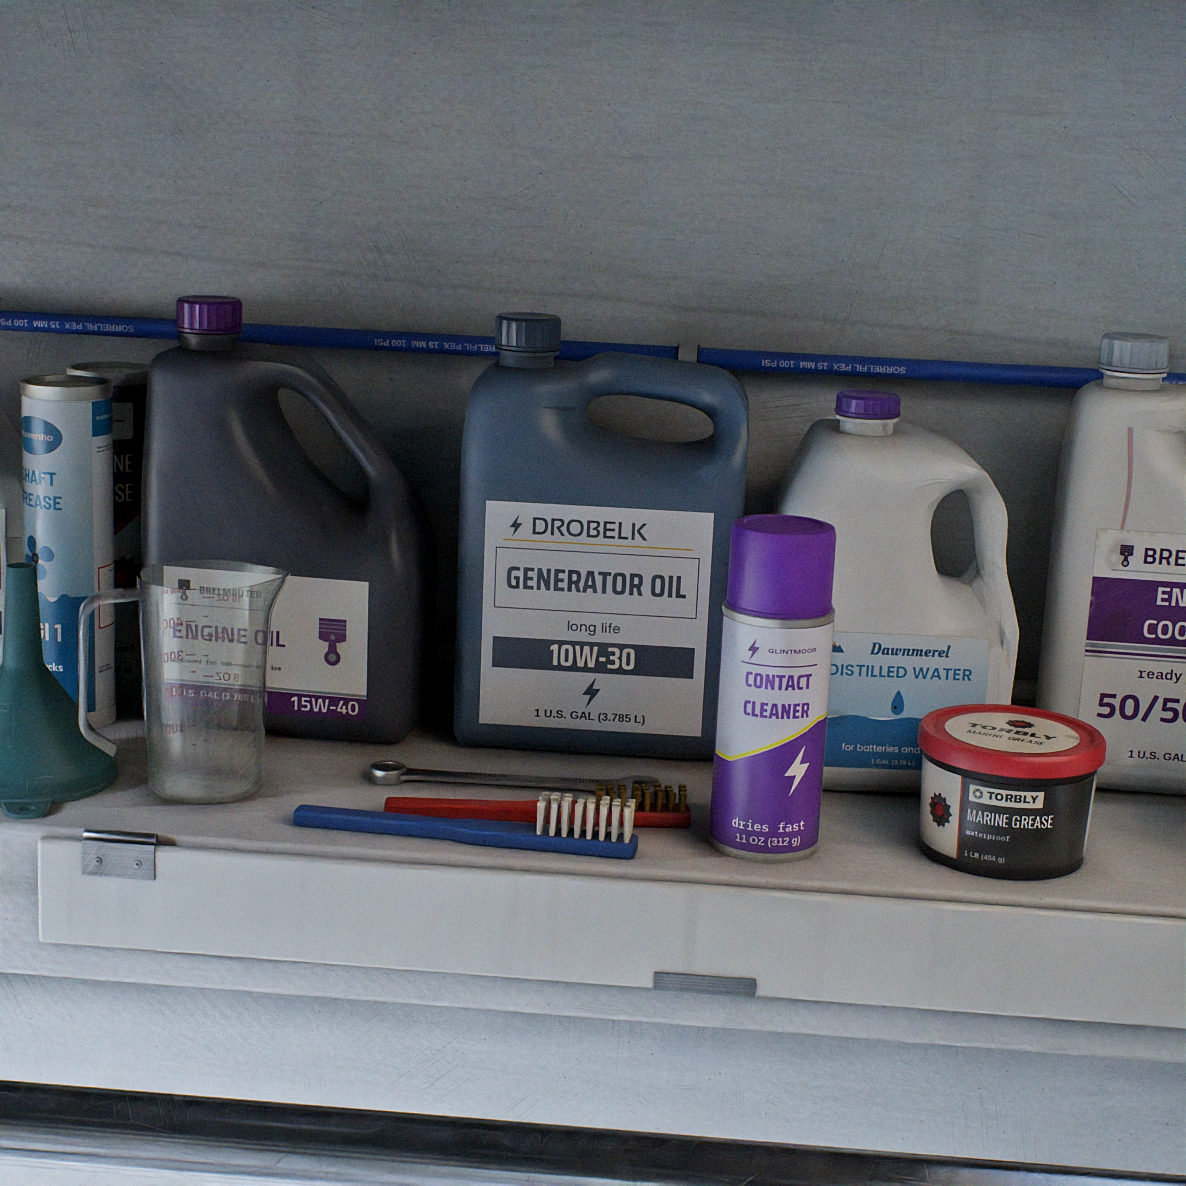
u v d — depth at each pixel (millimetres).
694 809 1358
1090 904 1232
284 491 1430
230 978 1288
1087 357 1514
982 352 1519
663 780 1411
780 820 1264
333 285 1549
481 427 1401
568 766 1431
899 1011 1256
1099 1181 715
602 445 1415
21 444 1515
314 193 1535
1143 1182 715
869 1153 725
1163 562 1378
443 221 1531
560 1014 1277
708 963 1249
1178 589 1381
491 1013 1378
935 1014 1255
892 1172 717
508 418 1398
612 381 1422
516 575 1418
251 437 1426
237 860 1259
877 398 1384
